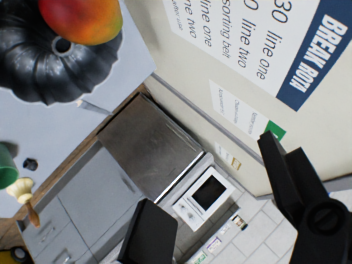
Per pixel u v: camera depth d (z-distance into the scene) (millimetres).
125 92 648
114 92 614
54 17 246
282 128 503
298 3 223
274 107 458
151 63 645
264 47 335
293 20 249
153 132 1591
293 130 468
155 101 1878
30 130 483
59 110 512
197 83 721
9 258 1741
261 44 335
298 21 244
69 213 1571
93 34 290
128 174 1521
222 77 543
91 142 1788
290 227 1655
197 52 539
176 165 1454
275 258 1602
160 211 123
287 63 321
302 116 399
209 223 1833
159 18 545
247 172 1244
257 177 1138
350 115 291
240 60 419
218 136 1098
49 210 1625
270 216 1728
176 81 900
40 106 464
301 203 51
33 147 523
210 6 354
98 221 1492
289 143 533
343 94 274
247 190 1803
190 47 547
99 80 441
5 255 1727
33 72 387
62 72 434
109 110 650
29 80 377
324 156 439
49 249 1505
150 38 723
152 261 99
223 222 1808
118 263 1693
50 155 588
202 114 941
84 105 558
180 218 1911
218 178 1542
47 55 389
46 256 1490
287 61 318
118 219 1468
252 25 315
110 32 310
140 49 575
